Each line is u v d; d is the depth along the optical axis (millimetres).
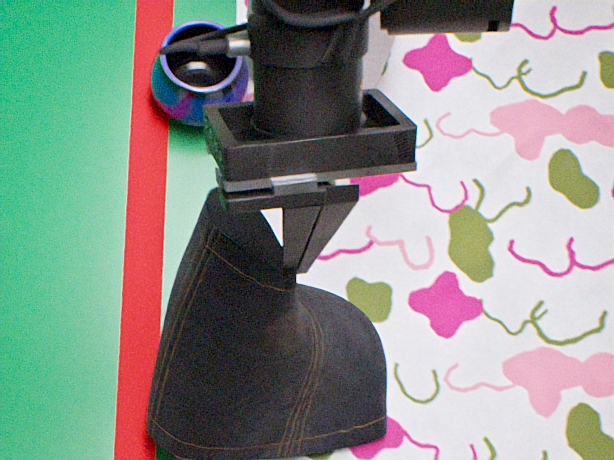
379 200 891
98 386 840
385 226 885
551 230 890
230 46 533
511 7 489
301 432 804
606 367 861
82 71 911
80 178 885
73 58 914
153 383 775
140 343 850
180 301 713
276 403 757
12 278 860
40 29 920
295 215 562
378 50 836
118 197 882
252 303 666
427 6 494
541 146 910
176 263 869
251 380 724
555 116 918
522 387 854
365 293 869
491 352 860
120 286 862
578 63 933
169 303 740
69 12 925
